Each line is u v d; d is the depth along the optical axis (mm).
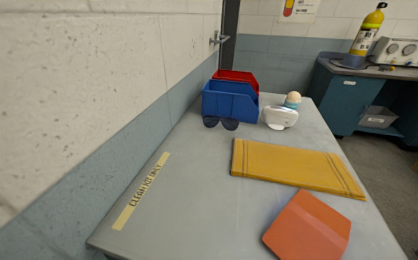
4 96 188
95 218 351
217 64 1321
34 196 235
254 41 2333
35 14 204
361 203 413
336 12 1952
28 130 215
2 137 192
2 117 190
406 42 1785
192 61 759
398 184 1620
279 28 2178
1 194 201
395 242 343
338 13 1952
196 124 687
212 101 689
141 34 393
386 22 1887
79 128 282
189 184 447
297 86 2500
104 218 369
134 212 381
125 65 360
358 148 2051
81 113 281
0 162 194
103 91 317
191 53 730
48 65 224
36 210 239
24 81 203
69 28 241
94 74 292
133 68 386
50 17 219
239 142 580
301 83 2463
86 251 342
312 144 598
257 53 2404
